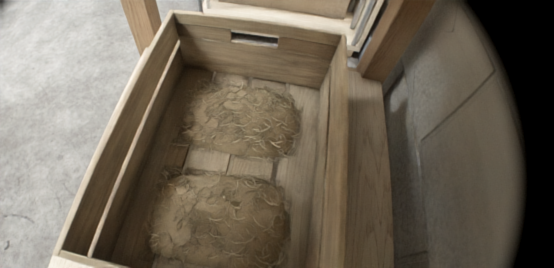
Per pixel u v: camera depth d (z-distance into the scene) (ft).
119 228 1.492
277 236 1.477
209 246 1.422
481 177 1.062
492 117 1.017
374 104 1.968
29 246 2.066
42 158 2.418
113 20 3.292
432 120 1.511
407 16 1.519
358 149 1.798
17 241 2.080
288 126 1.772
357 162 1.756
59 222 2.159
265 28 1.602
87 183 1.118
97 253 1.291
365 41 2.815
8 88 2.821
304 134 1.806
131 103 1.361
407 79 1.891
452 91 1.338
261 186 1.612
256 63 1.881
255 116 1.737
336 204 1.125
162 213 1.493
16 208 2.204
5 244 2.065
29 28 3.314
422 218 1.474
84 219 1.134
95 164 1.154
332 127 1.423
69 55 3.019
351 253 1.507
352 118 1.908
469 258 1.051
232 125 1.739
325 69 1.795
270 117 1.745
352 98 1.988
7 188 2.285
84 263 0.976
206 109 1.788
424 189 1.519
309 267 1.349
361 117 1.913
